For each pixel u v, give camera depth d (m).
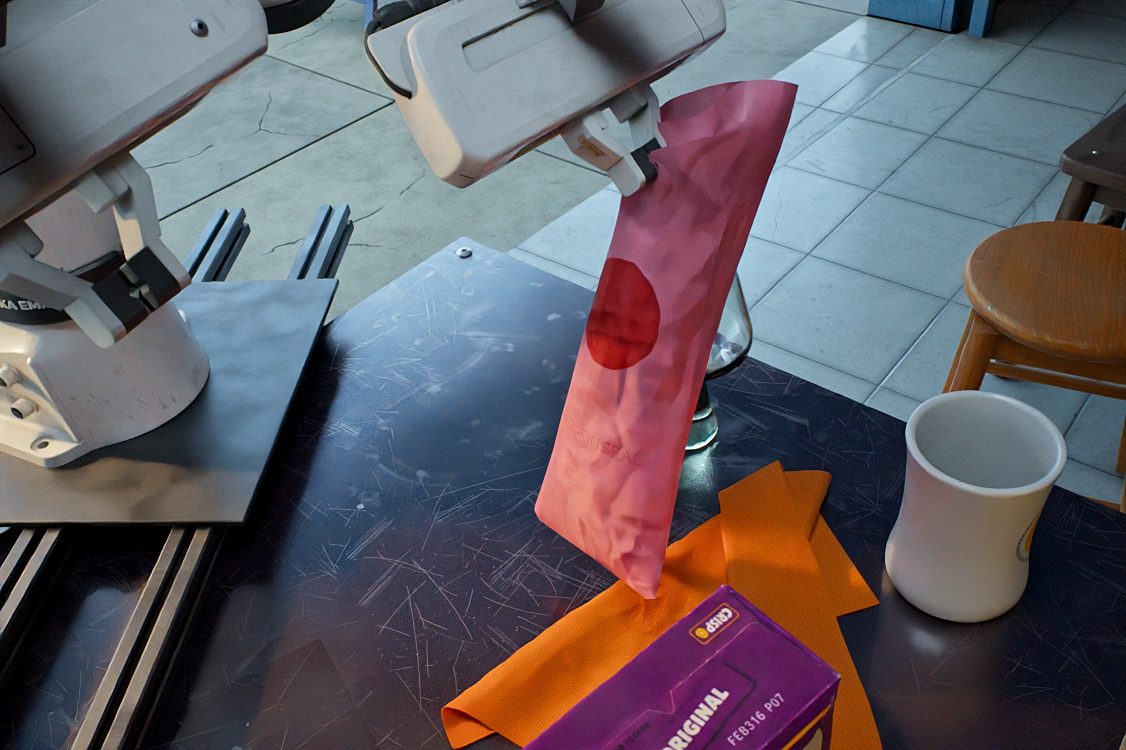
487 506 0.777
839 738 0.613
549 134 0.550
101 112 0.335
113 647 0.703
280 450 0.840
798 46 3.174
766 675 0.404
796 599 0.680
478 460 0.814
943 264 2.262
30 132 0.320
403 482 0.802
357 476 0.811
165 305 0.818
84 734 0.618
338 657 0.683
